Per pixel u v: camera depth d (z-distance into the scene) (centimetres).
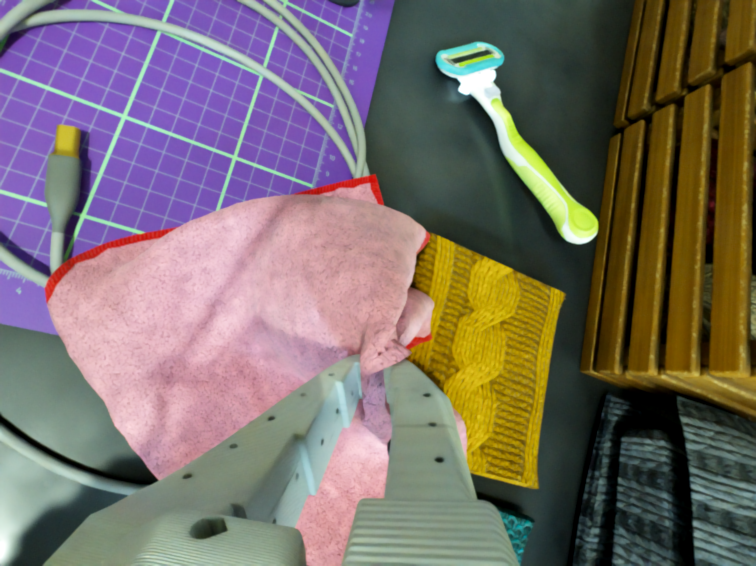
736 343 20.4
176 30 21.0
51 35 19.2
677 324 23.2
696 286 23.1
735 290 21.3
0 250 16.4
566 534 25.3
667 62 31.1
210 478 7.6
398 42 27.0
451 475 7.3
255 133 22.0
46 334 17.3
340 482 18.8
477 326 24.4
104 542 6.1
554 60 32.5
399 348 11.3
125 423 16.3
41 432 16.7
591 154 32.2
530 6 32.6
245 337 18.3
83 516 16.7
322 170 23.1
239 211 17.4
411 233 18.0
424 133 26.5
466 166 27.3
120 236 18.8
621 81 35.0
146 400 16.6
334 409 10.4
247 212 17.3
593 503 24.9
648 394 28.7
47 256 17.6
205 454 8.3
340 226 15.3
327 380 10.5
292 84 23.4
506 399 24.2
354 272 13.3
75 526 16.6
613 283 27.9
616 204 30.1
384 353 10.9
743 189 22.8
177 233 17.2
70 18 19.3
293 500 8.7
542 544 24.5
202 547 5.0
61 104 18.8
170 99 20.7
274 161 22.2
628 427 26.8
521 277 25.8
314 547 17.0
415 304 15.4
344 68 24.9
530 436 24.3
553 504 25.3
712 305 22.0
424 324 21.2
